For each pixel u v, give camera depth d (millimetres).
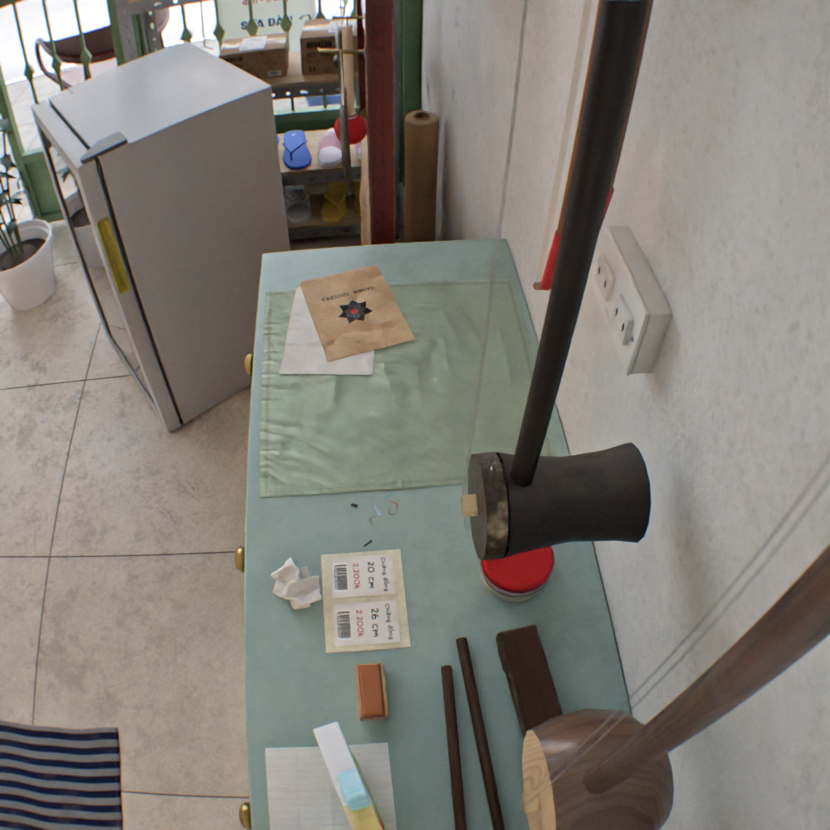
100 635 1491
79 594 1552
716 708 239
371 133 1094
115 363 2022
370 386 959
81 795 1236
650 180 564
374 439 906
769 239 392
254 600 765
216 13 1949
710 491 510
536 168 932
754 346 428
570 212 343
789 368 387
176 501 1731
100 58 2134
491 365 986
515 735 675
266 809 617
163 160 1316
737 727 453
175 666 1459
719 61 406
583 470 542
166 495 1741
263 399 943
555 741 448
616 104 287
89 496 1729
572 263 363
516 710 674
